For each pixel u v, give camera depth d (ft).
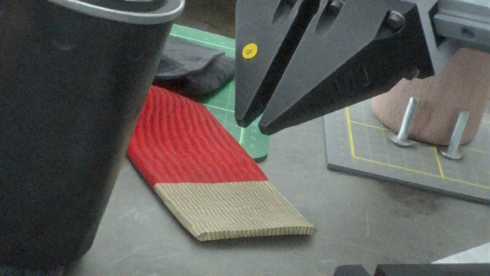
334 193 2.120
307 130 2.339
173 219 1.901
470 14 1.637
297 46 1.717
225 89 2.401
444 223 2.117
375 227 2.041
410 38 1.638
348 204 2.094
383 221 2.068
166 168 2.014
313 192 2.104
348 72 1.636
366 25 1.633
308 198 2.078
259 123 1.648
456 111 2.362
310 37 1.669
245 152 2.125
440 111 2.357
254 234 1.902
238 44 1.724
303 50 1.665
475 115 2.394
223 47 2.609
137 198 1.934
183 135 2.127
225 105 2.330
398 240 2.018
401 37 1.632
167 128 2.121
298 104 1.638
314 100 1.643
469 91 2.351
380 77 1.659
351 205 2.093
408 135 2.361
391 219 2.082
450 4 1.650
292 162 2.193
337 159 2.230
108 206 1.889
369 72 1.648
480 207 2.211
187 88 2.248
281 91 1.653
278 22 1.714
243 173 2.060
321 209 2.053
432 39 1.660
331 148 2.268
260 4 1.737
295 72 1.656
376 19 1.630
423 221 2.104
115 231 1.826
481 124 2.563
